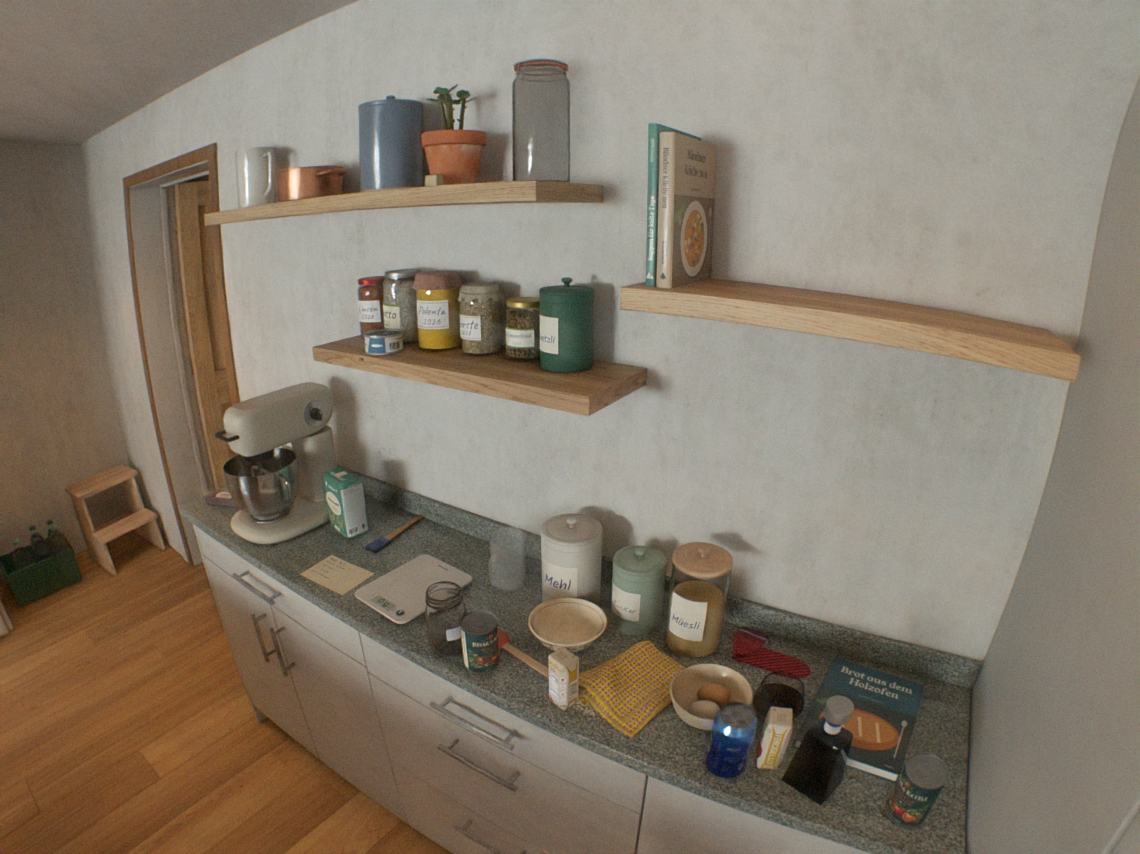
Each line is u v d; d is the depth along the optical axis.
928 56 0.731
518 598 1.301
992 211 0.757
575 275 1.191
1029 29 0.646
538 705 1.002
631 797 0.966
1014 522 0.861
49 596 2.505
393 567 1.403
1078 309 0.721
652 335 1.142
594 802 1.026
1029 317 0.770
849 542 1.042
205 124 1.771
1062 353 0.592
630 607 1.164
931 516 0.945
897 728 0.867
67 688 1.959
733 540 1.173
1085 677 0.484
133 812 1.513
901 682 0.970
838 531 1.049
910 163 0.806
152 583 2.726
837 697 0.762
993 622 0.918
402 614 1.205
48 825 1.453
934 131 0.768
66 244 2.586
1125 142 0.606
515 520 1.474
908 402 0.920
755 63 0.882
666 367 1.145
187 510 1.622
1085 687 0.478
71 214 2.570
